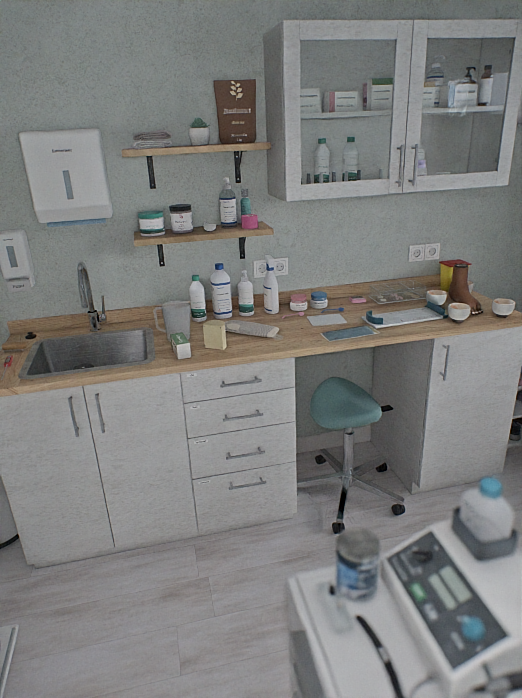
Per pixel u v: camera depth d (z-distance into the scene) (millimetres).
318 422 2285
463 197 2502
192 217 2248
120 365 1889
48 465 1920
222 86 2006
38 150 1902
